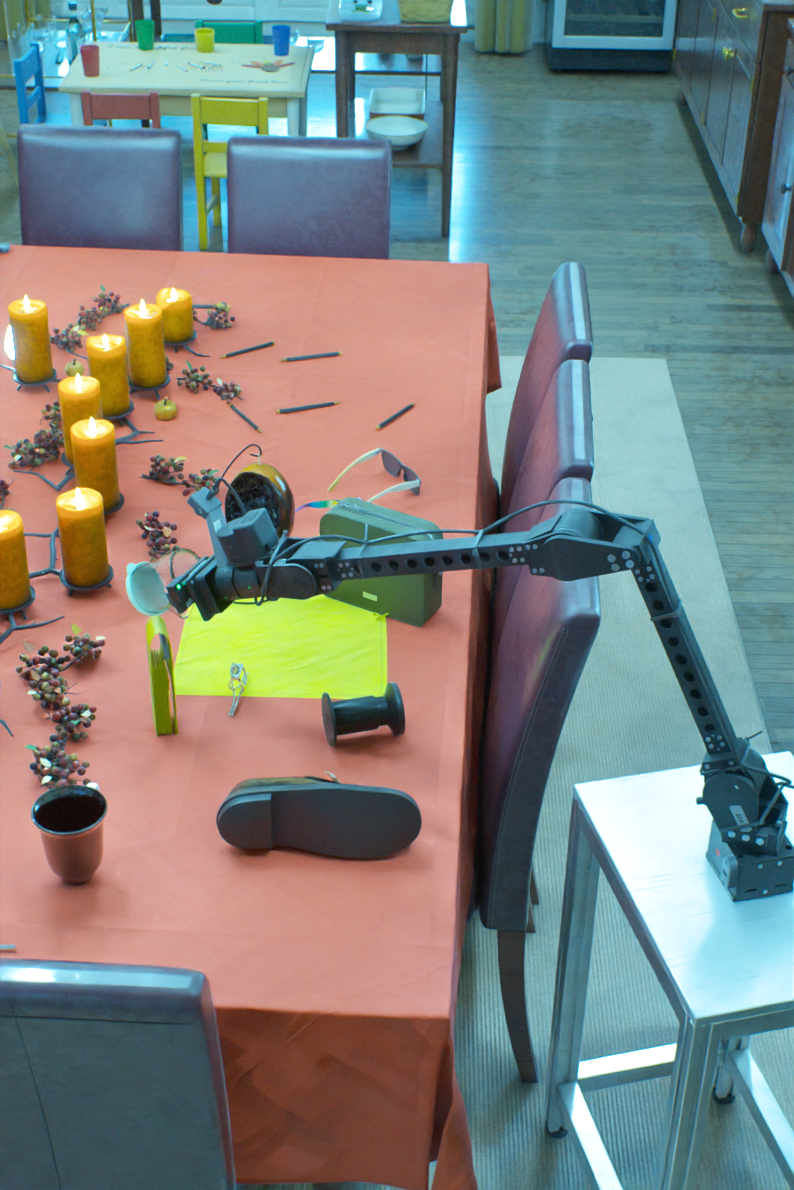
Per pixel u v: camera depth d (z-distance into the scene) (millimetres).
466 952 3193
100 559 2774
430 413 3392
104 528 2764
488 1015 3062
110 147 4144
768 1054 2996
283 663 2657
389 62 7152
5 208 6469
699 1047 2111
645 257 6157
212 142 5932
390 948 2140
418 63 7146
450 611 2790
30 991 1773
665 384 5262
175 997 1769
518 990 2810
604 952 3199
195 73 6202
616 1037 3023
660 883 2280
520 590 2720
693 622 4147
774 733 3787
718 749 2197
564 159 7057
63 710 2474
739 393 5230
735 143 6164
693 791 2444
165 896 2213
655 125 7461
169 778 2417
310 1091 2116
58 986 1776
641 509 4607
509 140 7254
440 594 2764
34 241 4232
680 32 7514
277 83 6114
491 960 3177
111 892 2218
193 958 2120
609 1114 2878
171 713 2539
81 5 8462
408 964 2117
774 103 5889
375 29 5841
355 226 4152
